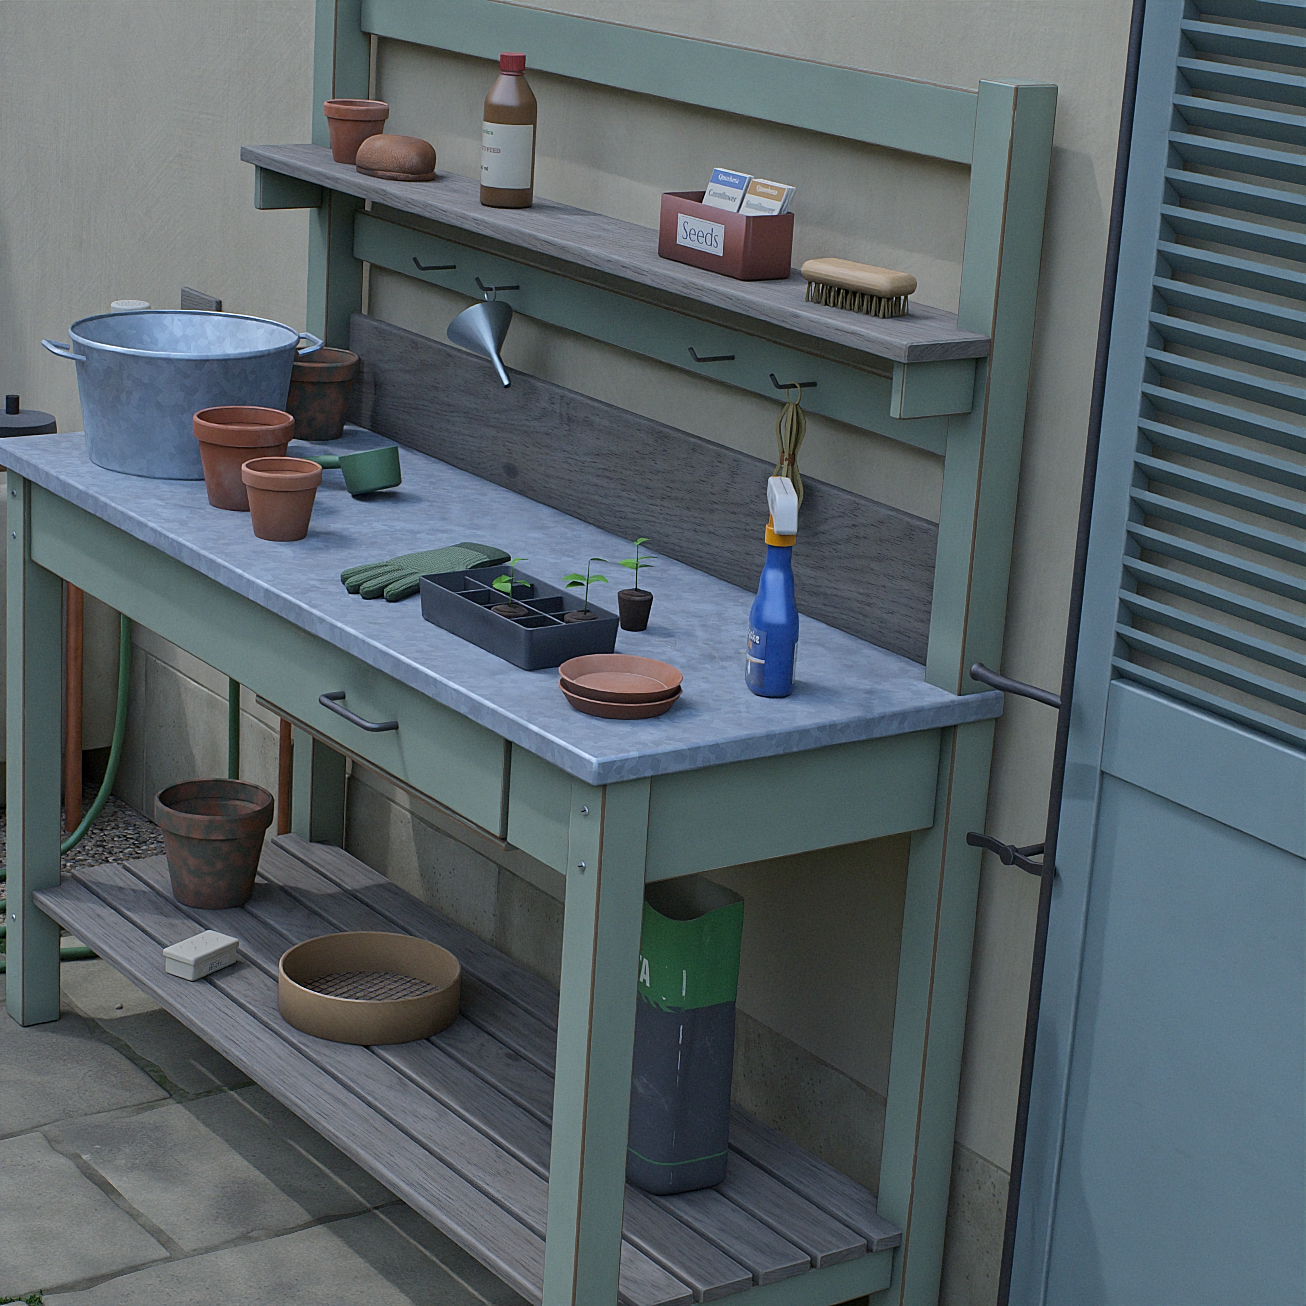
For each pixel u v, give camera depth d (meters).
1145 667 3.177
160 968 4.092
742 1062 3.862
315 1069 3.815
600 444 3.885
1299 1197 3.009
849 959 3.655
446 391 4.182
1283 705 2.973
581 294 3.884
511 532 3.863
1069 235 3.196
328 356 4.355
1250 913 3.020
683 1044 3.478
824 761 3.240
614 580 3.672
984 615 3.290
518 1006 4.062
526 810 3.195
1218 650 3.087
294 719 3.602
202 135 4.791
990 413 3.215
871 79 3.363
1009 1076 3.435
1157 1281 3.194
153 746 5.191
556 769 3.137
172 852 4.289
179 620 3.827
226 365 3.971
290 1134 4.109
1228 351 2.969
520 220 3.762
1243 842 3.016
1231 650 3.025
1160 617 3.083
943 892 3.369
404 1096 3.755
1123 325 3.061
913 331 3.193
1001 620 3.307
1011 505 3.269
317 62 4.293
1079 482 3.227
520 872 4.257
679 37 3.648
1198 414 3.007
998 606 3.299
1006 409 3.227
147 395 3.971
